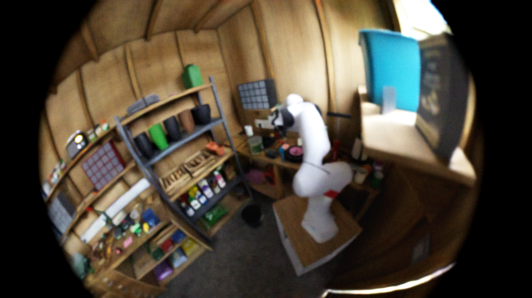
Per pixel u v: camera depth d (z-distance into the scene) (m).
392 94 0.212
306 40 0.827
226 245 1.354
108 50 0.382
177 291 0.742
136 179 0.969
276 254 1.179
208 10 0.749
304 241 0.552
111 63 0.481
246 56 1.270
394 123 0.192
